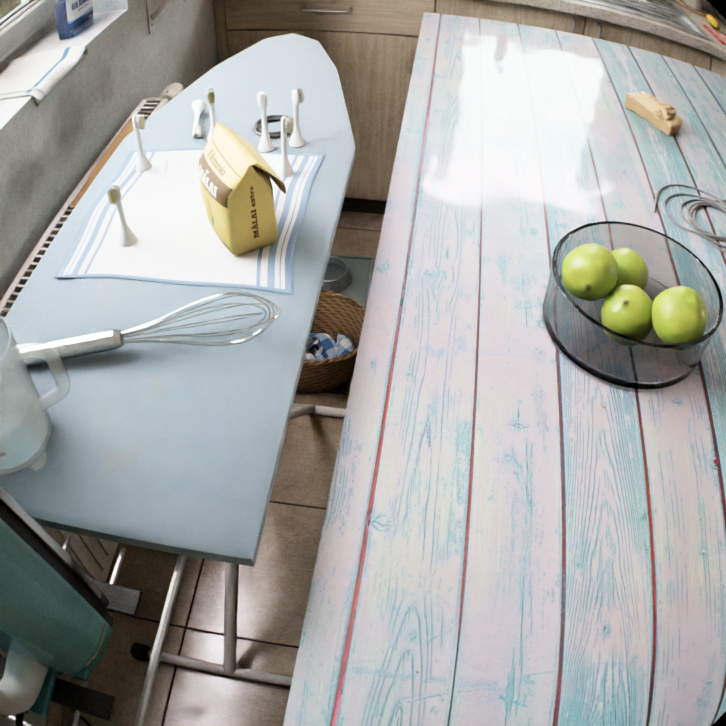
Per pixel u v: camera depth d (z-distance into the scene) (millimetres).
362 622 589
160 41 1415
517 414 740
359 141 1998
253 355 688
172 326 714
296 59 1146
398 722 526
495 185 1022
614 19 1520
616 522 650
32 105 961
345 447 713
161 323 668
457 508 665
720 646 547
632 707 519
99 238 813
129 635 1344
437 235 939
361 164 2059
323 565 626
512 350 801
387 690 546
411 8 1652
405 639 578
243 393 657
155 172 906
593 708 524
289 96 1048
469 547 637
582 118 1183
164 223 829
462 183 1023
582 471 691
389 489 680
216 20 1740
